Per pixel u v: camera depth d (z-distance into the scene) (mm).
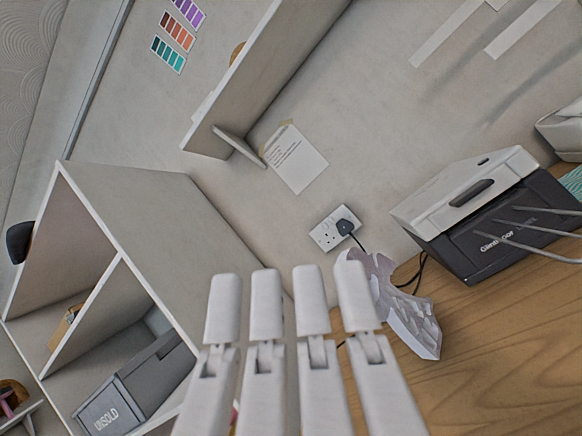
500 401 188
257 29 404
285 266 690
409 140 516
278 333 74
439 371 251
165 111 753
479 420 188
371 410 54
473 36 444
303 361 66
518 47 423
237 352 75
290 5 401
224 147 629
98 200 415
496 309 263
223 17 624
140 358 562
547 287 239
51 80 819
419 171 519
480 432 181
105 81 830
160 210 525
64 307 795
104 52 786
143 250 414
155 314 928
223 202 731
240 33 614
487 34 436
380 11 492
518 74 430
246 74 463
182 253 482
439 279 391
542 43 410
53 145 978
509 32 293
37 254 544
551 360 185
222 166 709
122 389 503
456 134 482
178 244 492
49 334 718
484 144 468
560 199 266
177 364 620
